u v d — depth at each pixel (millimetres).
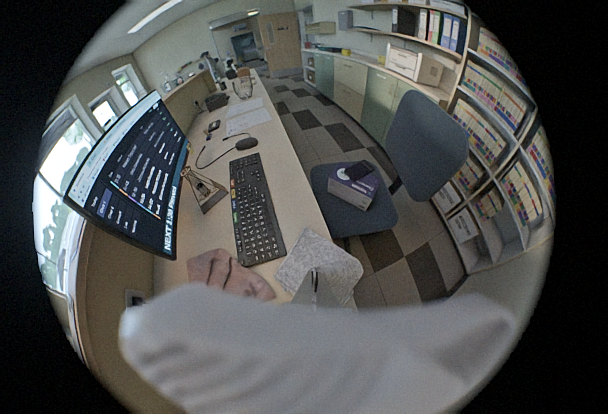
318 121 1956
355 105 1600
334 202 728
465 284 583
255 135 688
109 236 239
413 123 436
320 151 1624
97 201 113
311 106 2236
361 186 625
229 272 373
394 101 988
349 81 1459
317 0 1130
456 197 788
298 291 130
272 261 386
